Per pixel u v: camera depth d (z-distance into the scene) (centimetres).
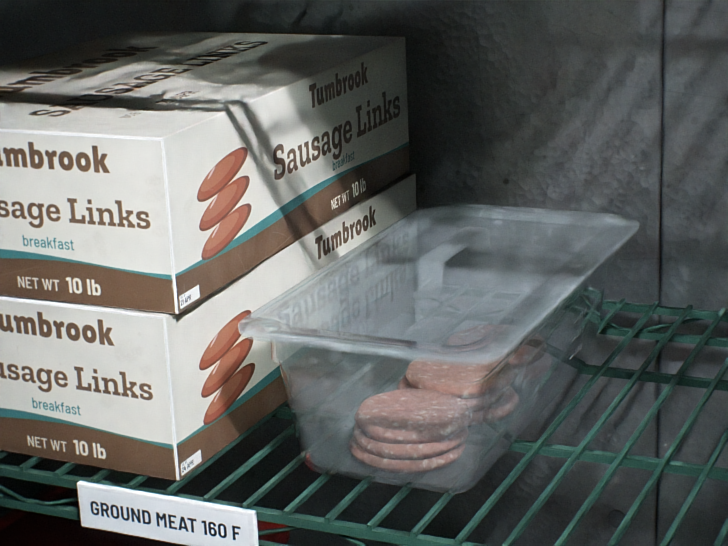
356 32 135.8
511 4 129.2
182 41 128.8
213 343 101.7
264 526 122.9
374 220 122.4
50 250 98.5
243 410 106.1
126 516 99.3
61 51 126.4
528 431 140.1
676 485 135.5
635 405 134.9
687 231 128.5
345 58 117.2
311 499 152.3
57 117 100.0
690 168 126.8
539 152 131.9
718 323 124.5
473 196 135.6
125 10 145.0
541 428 139.4
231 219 101.5
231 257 101.9
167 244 94.8
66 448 102.6
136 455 100.1
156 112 100.2
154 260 95.5
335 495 151.0
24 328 101.1
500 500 143.4
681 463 99.6
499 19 130.0
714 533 135.3
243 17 140.0
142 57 121.7
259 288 106.6
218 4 140.7
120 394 99.2
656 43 125.0
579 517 92.2
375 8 134.4
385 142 124.1
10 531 124.0
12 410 103.7
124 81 111.7
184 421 99.2
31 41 150.5
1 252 100.1
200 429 101.1
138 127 95.9
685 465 99.3
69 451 102.5
